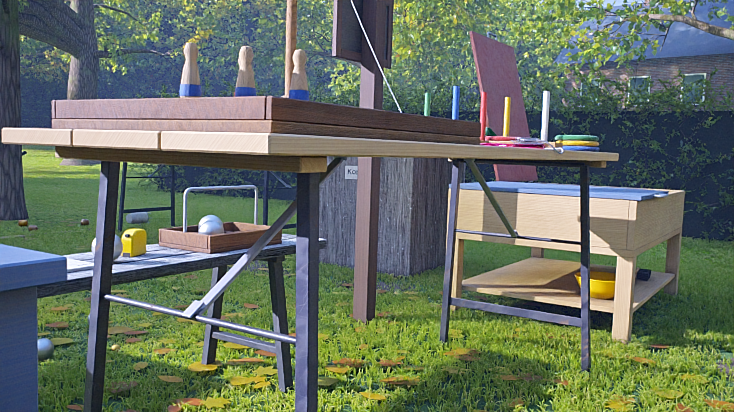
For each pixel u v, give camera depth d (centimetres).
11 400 55.6
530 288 304.9
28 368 56.6
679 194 343.3
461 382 217.4
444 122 130.6
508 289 301.0
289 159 90.8
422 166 394.2
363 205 280.3
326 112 98.6
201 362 222.0
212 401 189.3
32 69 3283.7
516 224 284.6
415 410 193.6
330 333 263.0
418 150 112.5
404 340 259.9
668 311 324.9
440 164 413.4
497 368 226.7
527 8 4771.9
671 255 357.8
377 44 274.0
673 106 639.8
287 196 878.2
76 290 145.7
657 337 281.6
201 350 236.3
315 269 99.1
